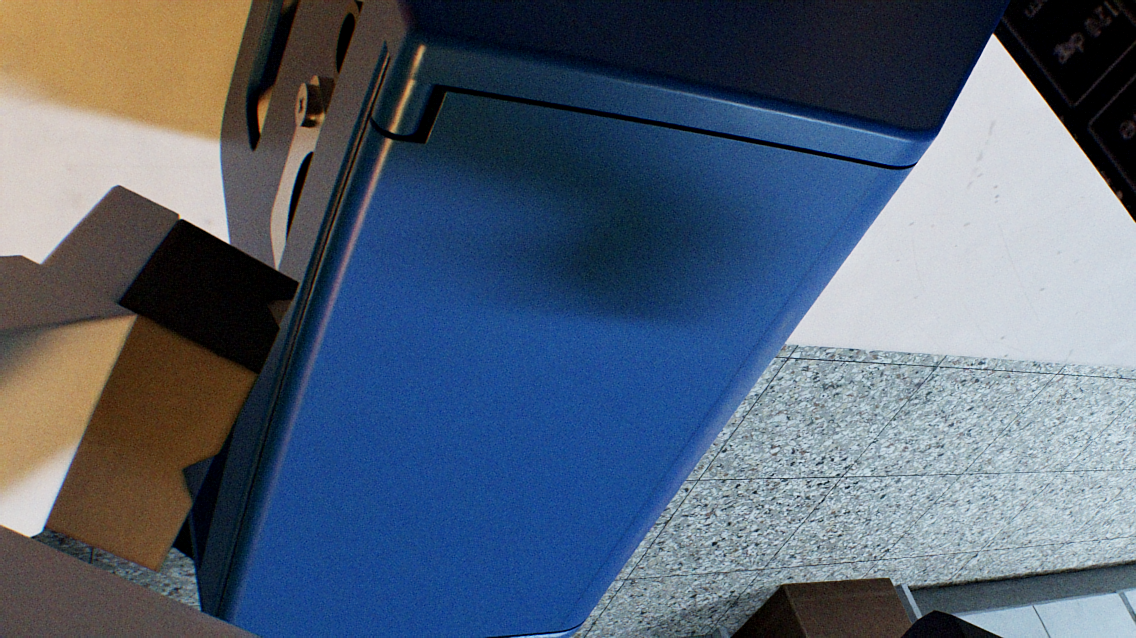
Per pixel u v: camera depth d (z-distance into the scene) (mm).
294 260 107
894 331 335
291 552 128
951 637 108
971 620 2646
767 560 2257
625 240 111
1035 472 2431
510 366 119
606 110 97
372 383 112
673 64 99
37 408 60
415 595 147
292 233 108
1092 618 2883
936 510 2384
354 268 99
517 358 118
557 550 152
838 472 2081
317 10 142
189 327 66
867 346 336
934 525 2442
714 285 122
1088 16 192
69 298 60
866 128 112
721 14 110
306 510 123
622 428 136
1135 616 2985
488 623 161
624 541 158
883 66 122
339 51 118
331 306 101
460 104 90
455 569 146
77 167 185
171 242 72
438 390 117
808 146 110
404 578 143
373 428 117
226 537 132
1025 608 2772
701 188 109
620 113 98
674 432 141
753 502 2046
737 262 120
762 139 107
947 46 135
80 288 62
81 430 66
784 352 1714
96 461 68
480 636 163
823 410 1890
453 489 132
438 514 135
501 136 94
